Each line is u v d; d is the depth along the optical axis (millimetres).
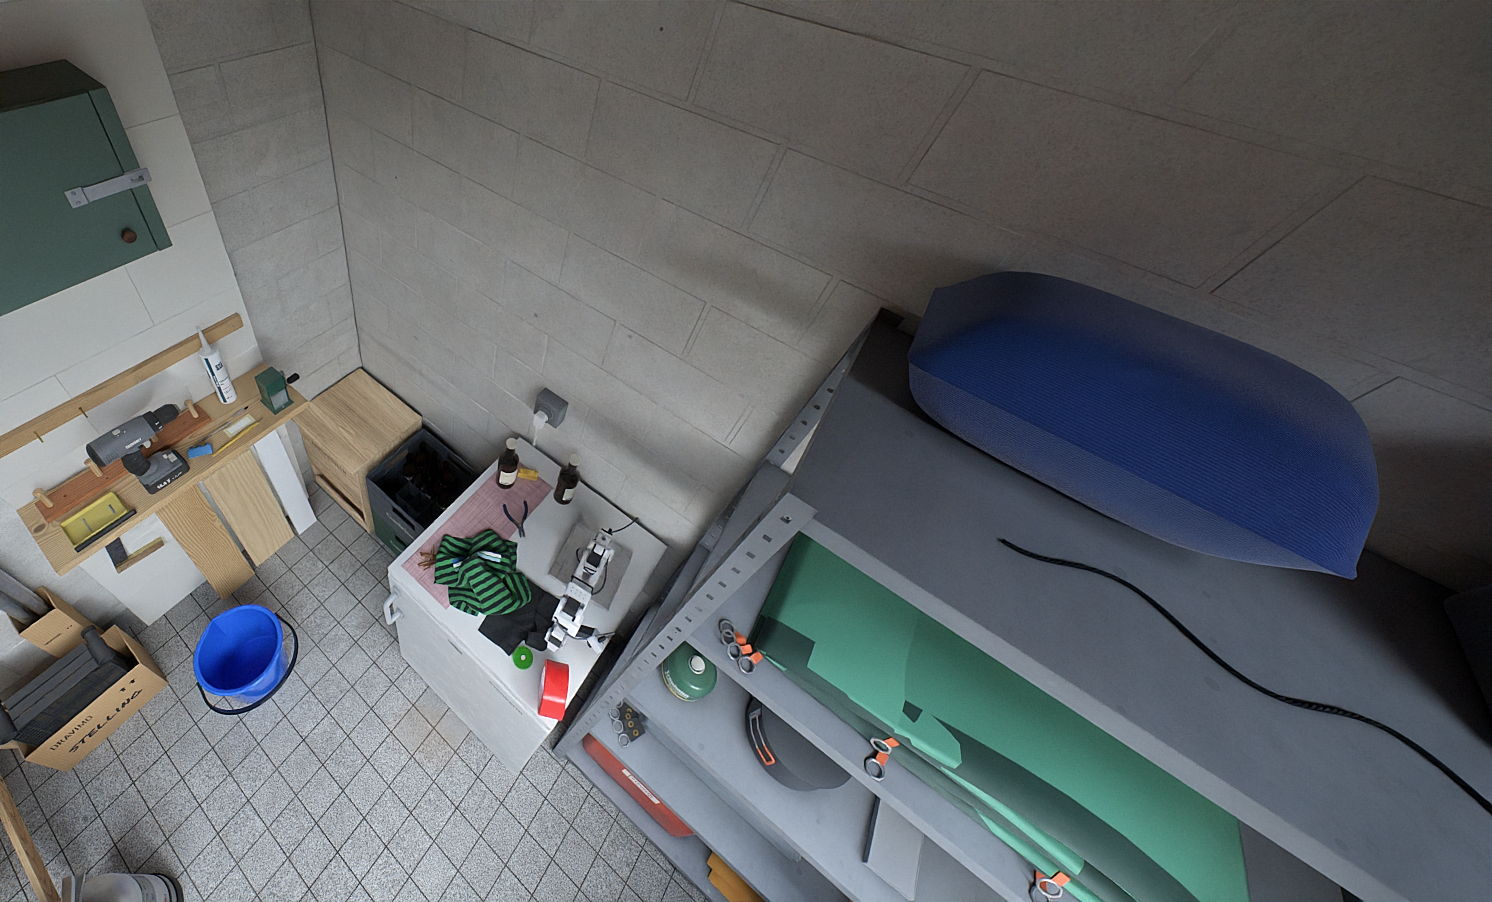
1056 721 791
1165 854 703
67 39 1017
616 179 1080
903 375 800
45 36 992
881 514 635
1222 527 555
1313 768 492
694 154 953
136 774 1770
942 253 792
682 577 1417
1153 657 548
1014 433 637
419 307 1822
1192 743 497
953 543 617
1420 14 475
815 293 941
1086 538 636
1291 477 515
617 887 1683
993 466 698
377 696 1975
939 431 731
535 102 1109
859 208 831
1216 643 563
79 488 1447
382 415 2181
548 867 1701
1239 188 588
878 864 1046
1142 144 616
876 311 892
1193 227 623
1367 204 541
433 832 1734
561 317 1392
